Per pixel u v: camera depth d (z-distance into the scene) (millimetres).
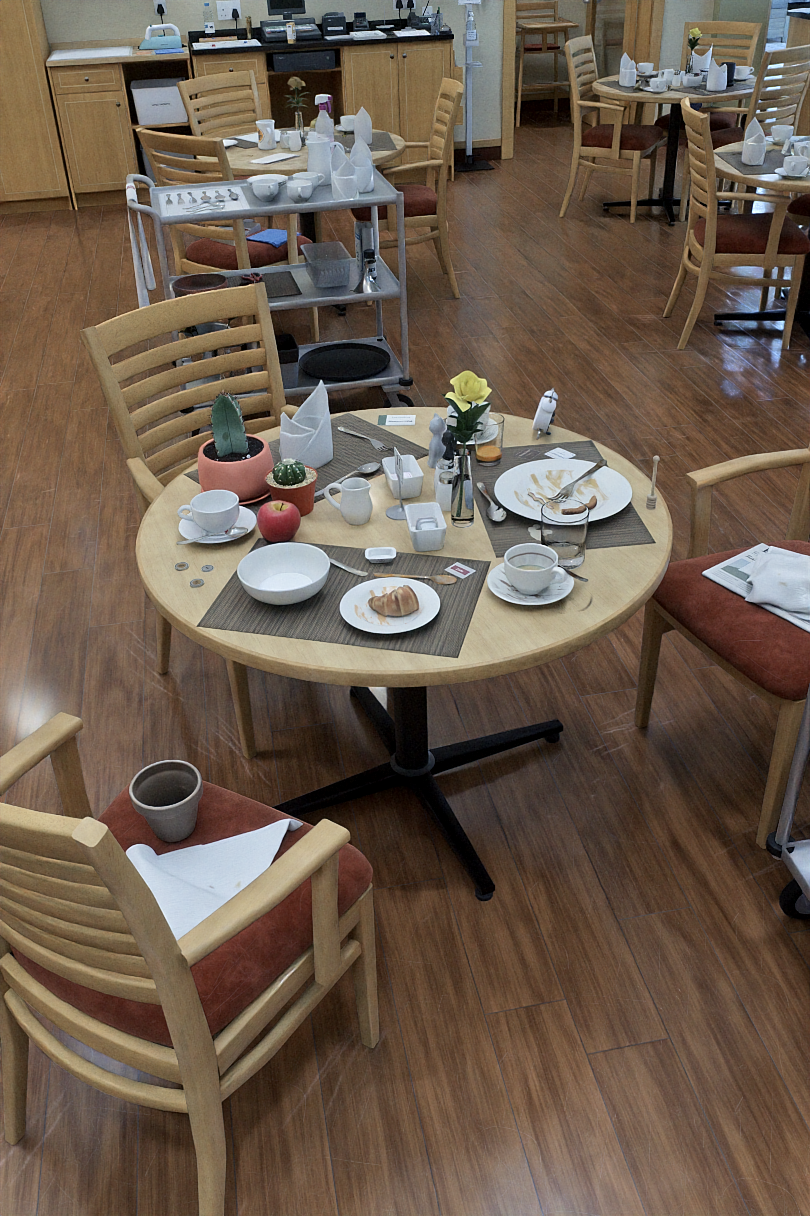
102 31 7177
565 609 1826
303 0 7151
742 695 2751
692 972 2064
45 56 6898
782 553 2355
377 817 2435
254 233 4787
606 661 2889
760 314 4934
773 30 12873
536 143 8544
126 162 7157
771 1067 1895
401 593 1794
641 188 7209
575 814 2422
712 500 3607
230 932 1366
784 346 4704
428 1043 1957
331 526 2090
